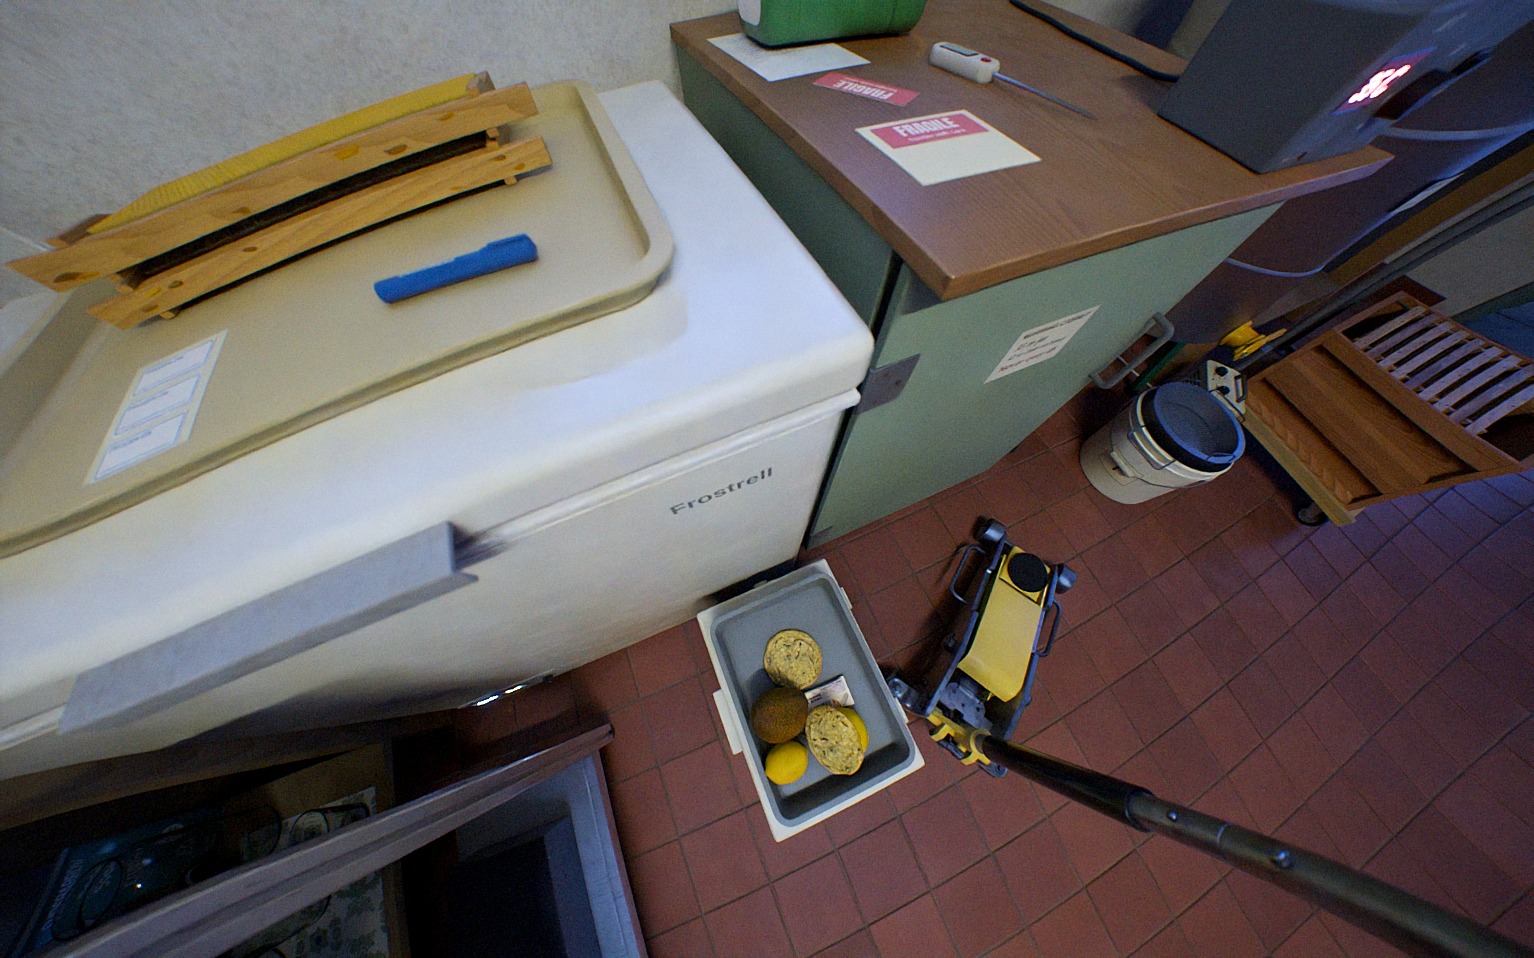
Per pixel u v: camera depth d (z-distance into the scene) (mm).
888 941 686
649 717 880
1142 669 868
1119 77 356
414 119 260
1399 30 191
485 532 257
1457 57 229
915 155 273
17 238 334
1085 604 942
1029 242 226
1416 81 230
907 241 235
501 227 297
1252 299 623
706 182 317
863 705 590
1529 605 860
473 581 215
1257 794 736
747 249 273
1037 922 681
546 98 376
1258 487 1053
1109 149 281
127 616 175
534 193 317
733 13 466
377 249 297
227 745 464
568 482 228
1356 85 212
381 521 196
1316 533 981
